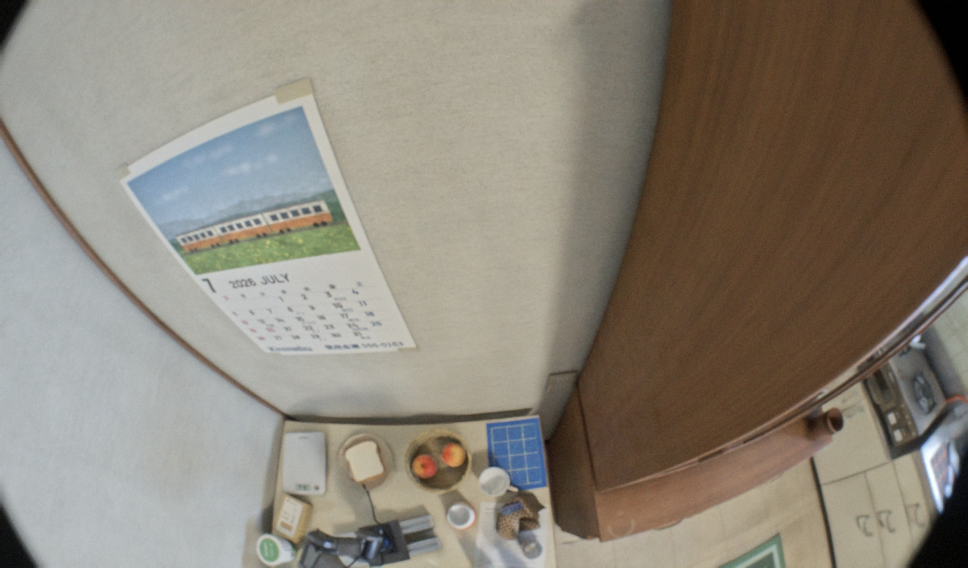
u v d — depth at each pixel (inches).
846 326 4.40
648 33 10.23
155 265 18.64
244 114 11.88
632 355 19.39
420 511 34.00
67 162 10.09
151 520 15.80
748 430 8.06
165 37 7.87
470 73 12.00
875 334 3.47
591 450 29.61
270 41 9.70
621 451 21.15
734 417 8.98
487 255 20.28
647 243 16.15
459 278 21.77
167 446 21.69
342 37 10.24
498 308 24.58
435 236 18.88
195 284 20.70
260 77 10.81
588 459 29.54
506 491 34.79
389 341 27.41
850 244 4.20
